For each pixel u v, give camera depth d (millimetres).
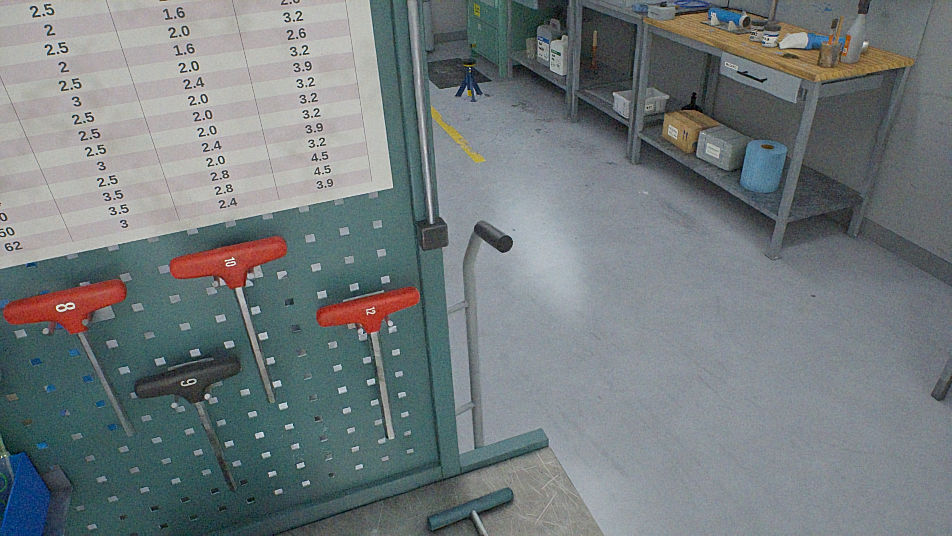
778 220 2962
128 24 529
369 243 723
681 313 2728
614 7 3836
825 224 3312
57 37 515
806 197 3109
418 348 828
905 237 2974
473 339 1349
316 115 625
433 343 818
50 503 720
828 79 2599
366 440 879
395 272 755
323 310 702
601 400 2317
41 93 531
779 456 2067
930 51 2660
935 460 2019
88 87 541
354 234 710
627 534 1855
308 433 835
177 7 535
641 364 2469
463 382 2426
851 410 2219
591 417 2249
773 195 3140
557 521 892
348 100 629
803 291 2824
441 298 786
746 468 2033
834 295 2790
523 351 2563
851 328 2595
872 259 3017
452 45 6778
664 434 2169
